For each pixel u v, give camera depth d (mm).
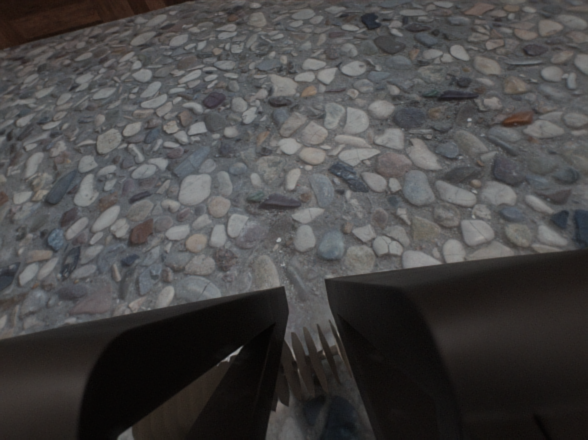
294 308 142
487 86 206
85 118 278
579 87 191
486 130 184
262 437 59
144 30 376
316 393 121
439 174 172
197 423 57
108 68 331
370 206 168
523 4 257
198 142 228
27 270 185
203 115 247
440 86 215
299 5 336
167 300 157
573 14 236
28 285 179
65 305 166
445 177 170
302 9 329
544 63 209
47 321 162
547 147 169
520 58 217
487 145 177
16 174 246
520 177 161
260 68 273
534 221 146
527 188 157
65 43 399
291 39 294
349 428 113
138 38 364
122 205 203
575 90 190
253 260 161
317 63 261
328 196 177
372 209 166
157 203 198
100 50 364
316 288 146
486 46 232
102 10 404
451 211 157
